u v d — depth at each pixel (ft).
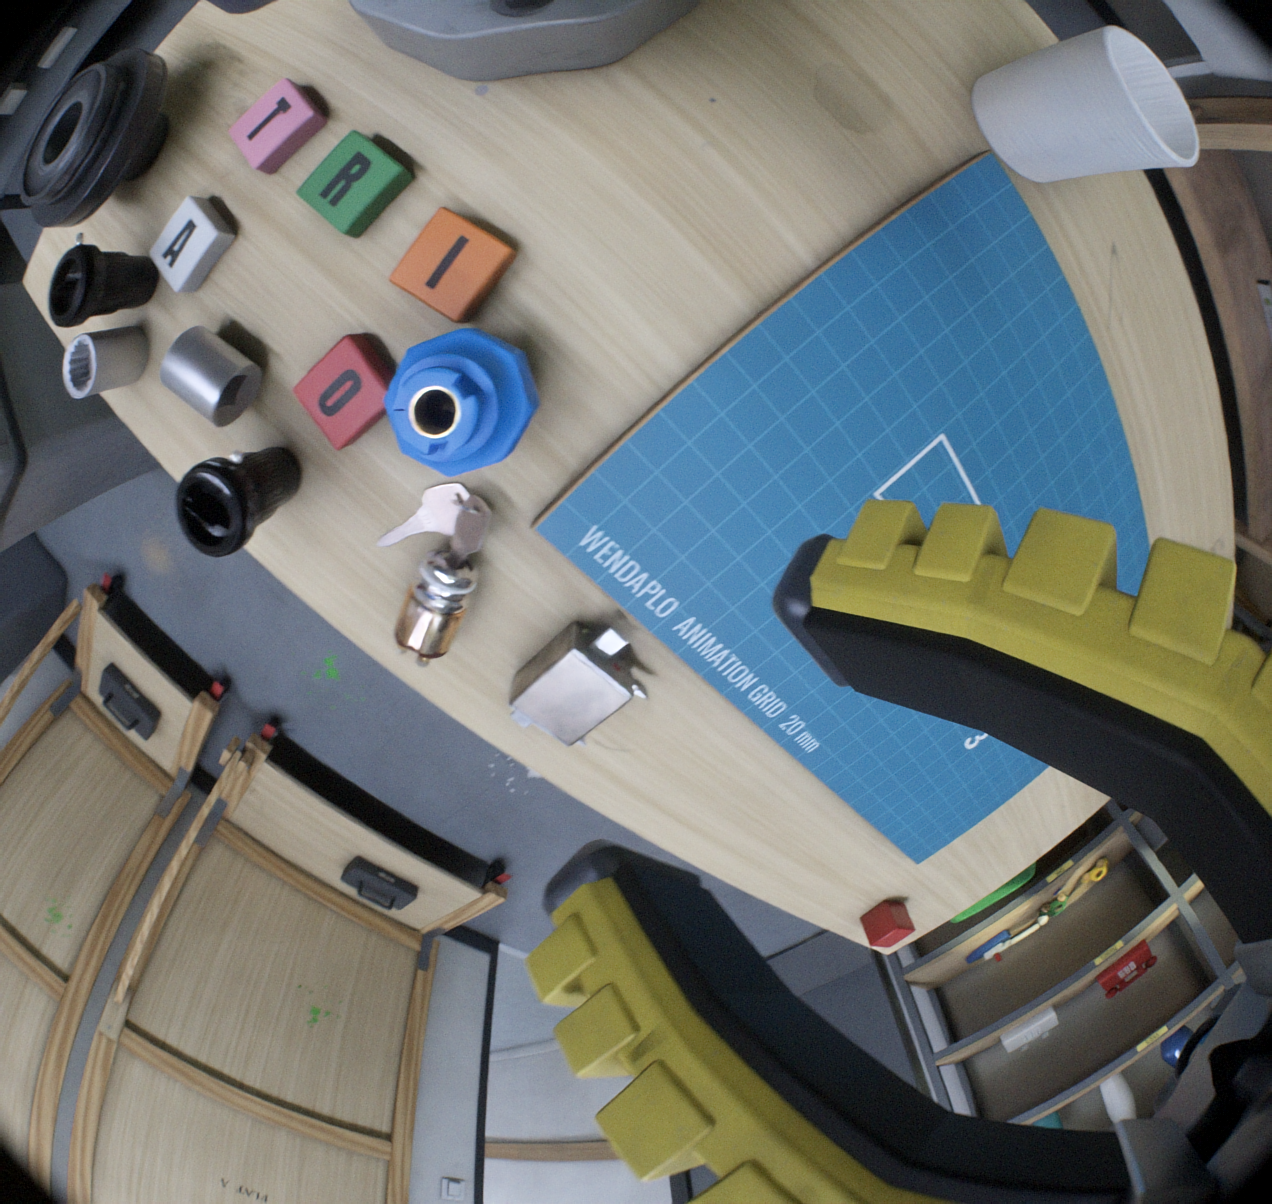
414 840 5.054
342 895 4.772
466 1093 4.025
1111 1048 2.683
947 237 0.596
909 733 1.067
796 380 0.709
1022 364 0.695
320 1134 2.354
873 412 0.736
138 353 0.564
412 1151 2.949
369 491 0.778
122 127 0.232
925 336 0.678
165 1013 2.196
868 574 0.185
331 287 0.615
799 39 0.455
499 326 0.680
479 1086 4.202
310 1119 2.427
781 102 0.523
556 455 0.781
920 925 1.707
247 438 0.706
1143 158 0.285
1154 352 0.698
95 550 3.175
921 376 0.709
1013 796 1.329
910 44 0.436
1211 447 0.804
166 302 0.556
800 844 1.288
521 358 0.603
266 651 3.839
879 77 0.484
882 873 1.428
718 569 0.846
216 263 0.549
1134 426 0.785
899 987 4.586
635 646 0.950
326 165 0.473
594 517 0.791
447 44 0.359
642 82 0.504
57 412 1.263
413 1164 2.806
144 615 3.554
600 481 0.765
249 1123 1.957
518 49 0.402
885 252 0.615
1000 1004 4.323
